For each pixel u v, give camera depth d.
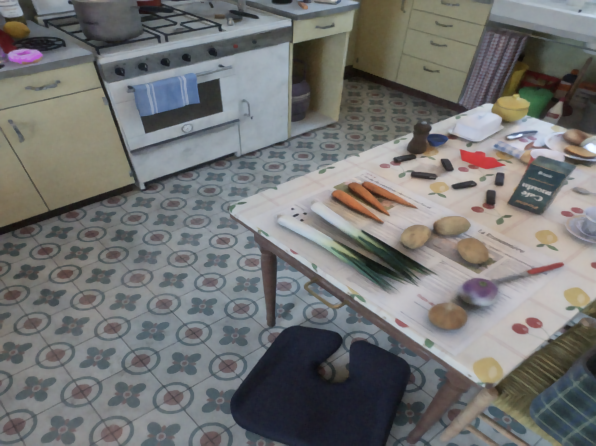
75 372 1.574
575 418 0.898
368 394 1.464
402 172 1.343
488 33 2.611
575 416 0.895
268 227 1.140
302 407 1.412
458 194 1.261
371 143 2.820
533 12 2.412
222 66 2.095
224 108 2.298
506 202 1.236
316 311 1.795
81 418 1.449
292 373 1.519
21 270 1.945
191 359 1.620
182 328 1.724
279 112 2.575
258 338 1.693
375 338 1.701
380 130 2.952
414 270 1.031
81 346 1.656
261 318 1.765
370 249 1.063
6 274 1.926
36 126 1.818
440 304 0.910
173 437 1.407
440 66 3.000
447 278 1.013
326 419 1.387
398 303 0.955
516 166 1.377
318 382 1.499
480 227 1.151
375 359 1.535
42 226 2.169
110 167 2.152
